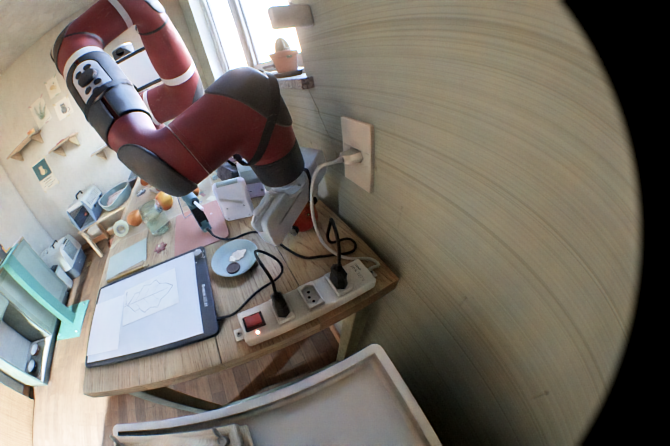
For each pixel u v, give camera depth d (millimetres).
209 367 309
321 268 400
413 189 254
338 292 318
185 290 431
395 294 387
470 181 158
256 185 605
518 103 68
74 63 197
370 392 204
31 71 979
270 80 222
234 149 253
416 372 358
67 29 183
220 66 1270
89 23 197
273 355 989
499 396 124
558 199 59
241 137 243
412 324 348
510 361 119
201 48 1262
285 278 405
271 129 251
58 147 1547
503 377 126
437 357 280
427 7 89
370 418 179
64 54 196
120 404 881
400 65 172
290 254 446
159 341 352
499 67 67
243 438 186
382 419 173
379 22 154
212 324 359
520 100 65
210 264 482
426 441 122
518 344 111
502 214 128
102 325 404
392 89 205
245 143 256
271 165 298
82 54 201
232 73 212
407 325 367
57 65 213
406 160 245
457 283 216
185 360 325
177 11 1259
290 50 392
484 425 136
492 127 107
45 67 1046
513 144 92
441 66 125
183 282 449
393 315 415
